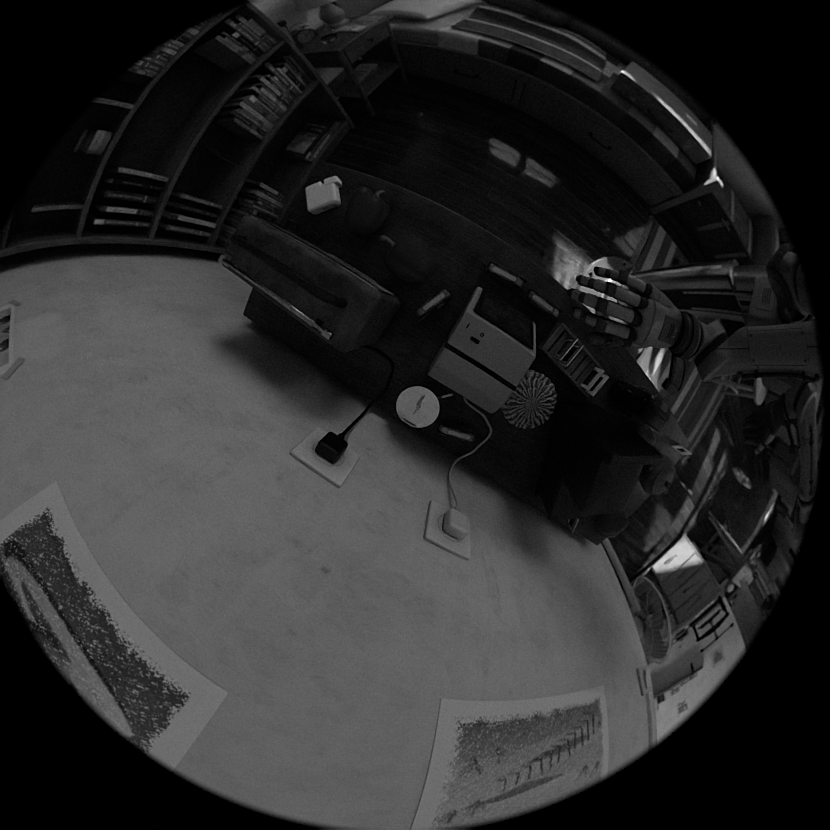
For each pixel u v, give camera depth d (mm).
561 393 448
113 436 165
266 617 147
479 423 505
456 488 483
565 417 404
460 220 386
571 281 970
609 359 400
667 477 363
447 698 134
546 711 115
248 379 402
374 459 424
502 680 163
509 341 329
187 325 410
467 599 264
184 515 174
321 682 118
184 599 116
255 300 519
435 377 385
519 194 880
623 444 267
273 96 418
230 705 63
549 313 380
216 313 523
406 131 850
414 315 464
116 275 353
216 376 356
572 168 732
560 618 281
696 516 1094
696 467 1009
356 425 480
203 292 576
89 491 109
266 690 91
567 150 690
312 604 180
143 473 170
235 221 899
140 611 80
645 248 763
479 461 532
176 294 476
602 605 345
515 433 495
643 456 230
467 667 174
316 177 398
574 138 622
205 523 183
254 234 304
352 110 821
